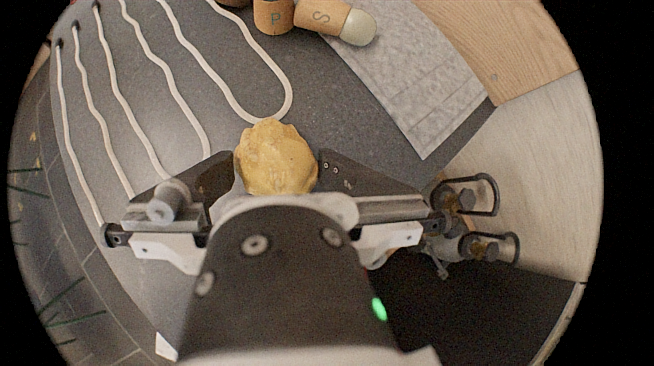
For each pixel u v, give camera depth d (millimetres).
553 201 254
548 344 155
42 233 819
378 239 87
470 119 236
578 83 114
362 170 134
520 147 284
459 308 426
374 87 220
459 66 236
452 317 418
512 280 359
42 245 811
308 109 215
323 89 218
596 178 135
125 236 82
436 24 235
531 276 317
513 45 158
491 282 410
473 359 278
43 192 840
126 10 200
